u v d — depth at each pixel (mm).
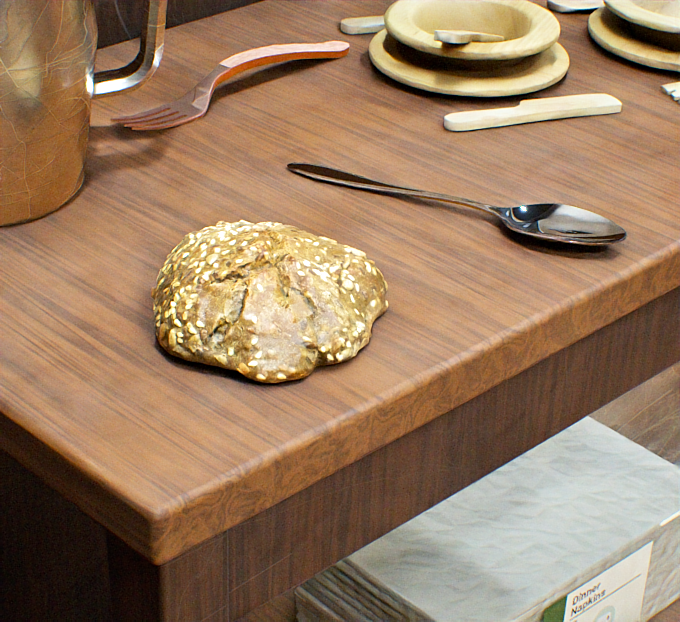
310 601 1344
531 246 900
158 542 695
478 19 1133
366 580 1281
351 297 807
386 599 1265
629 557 1322
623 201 951
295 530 784
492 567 1284
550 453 1418
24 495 1253
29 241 886
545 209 923
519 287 861
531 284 864
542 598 1257
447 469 857
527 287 861
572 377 910
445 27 1131
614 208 943
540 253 893
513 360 832
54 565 1306
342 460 763
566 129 1035
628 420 1987
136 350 796
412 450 827
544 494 1367
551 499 1362
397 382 779
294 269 792
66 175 907
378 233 907
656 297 912
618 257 893
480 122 1026
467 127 1025
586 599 1301
